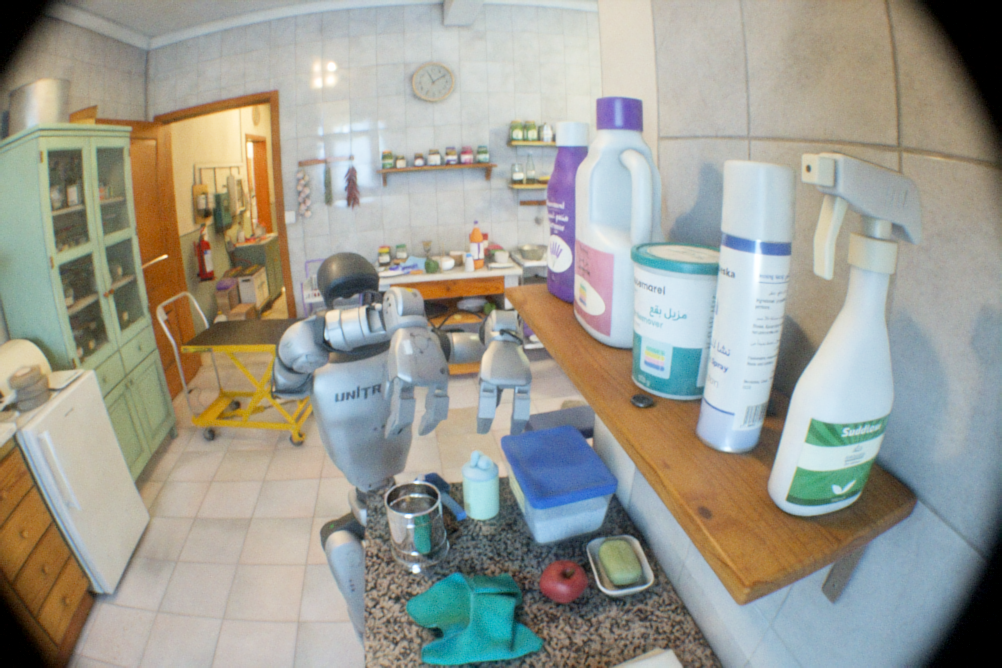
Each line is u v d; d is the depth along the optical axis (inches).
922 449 9.79
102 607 51.87
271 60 115.96
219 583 63.42
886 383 8.90
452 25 121.75
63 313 60.87
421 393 129.31
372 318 28.93
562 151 26.59
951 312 8.71
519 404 31.52
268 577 66.40
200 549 70.17
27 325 58.65
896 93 9.13
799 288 15.52
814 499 9.83
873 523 9.26
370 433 37.79
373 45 120.33
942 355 9.12
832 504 9.85
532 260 139.97
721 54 17.28
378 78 124.15
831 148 12.61
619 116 19.93
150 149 108.76
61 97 54.15
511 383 31.26
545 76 131.62
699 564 23.09
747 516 10.65
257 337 99.34
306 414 108.32
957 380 8.54
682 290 15.36
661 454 13.73
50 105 51.98
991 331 7.27
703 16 17.64
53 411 49.57
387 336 29.06
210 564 67.15
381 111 127.75
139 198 105.76
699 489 11.97
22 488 41.06
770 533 9.90
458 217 142.21
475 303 137.52
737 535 10.07
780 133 15.05
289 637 55.55
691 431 14.78
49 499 46.62
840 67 11.06
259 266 200.10
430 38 122.39
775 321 11.92
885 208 7.80
